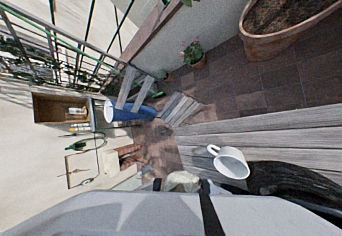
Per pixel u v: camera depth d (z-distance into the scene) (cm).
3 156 95.1
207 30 72.1
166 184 10.9
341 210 9.6
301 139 17.9
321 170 16.9
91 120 124.6
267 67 67.9
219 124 27.3
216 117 93.3
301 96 59.1
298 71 59.2
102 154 160.2
